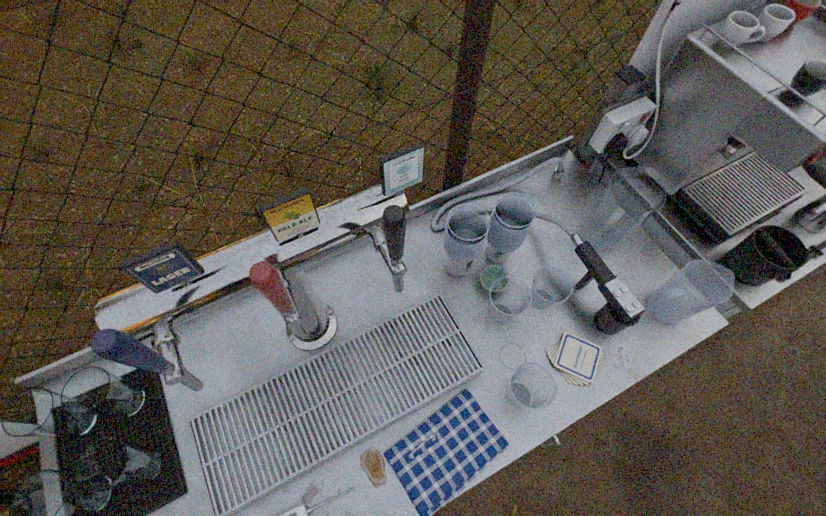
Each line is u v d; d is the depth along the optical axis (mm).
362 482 859
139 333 616
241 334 1005
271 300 546
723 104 952
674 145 1106
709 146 1022
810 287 2057
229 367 967
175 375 586
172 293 616
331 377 954
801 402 1800
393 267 670
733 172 1180
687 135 1061
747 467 1680
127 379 944
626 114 1064
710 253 1119
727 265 1103
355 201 690
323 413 896
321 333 971
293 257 663
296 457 876
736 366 1871
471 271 1089
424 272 1086
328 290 1060
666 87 1058
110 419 910
